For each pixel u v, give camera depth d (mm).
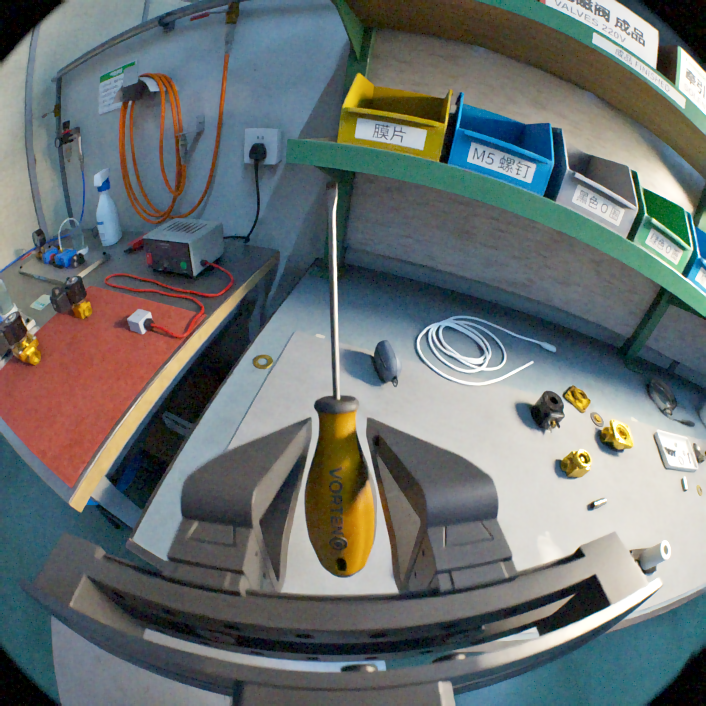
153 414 525
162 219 725
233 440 355
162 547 243
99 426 324
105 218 651
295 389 428
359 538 122
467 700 522
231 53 446
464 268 650
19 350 327
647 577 225
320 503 121
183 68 469
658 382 555
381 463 119
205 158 643
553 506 329
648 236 283
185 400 950
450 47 351
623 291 555
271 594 51
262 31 405
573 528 303
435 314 620
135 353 429
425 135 307
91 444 302
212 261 647
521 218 541
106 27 440
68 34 300
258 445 96
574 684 468
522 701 474
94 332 447
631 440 382
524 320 666
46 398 327
